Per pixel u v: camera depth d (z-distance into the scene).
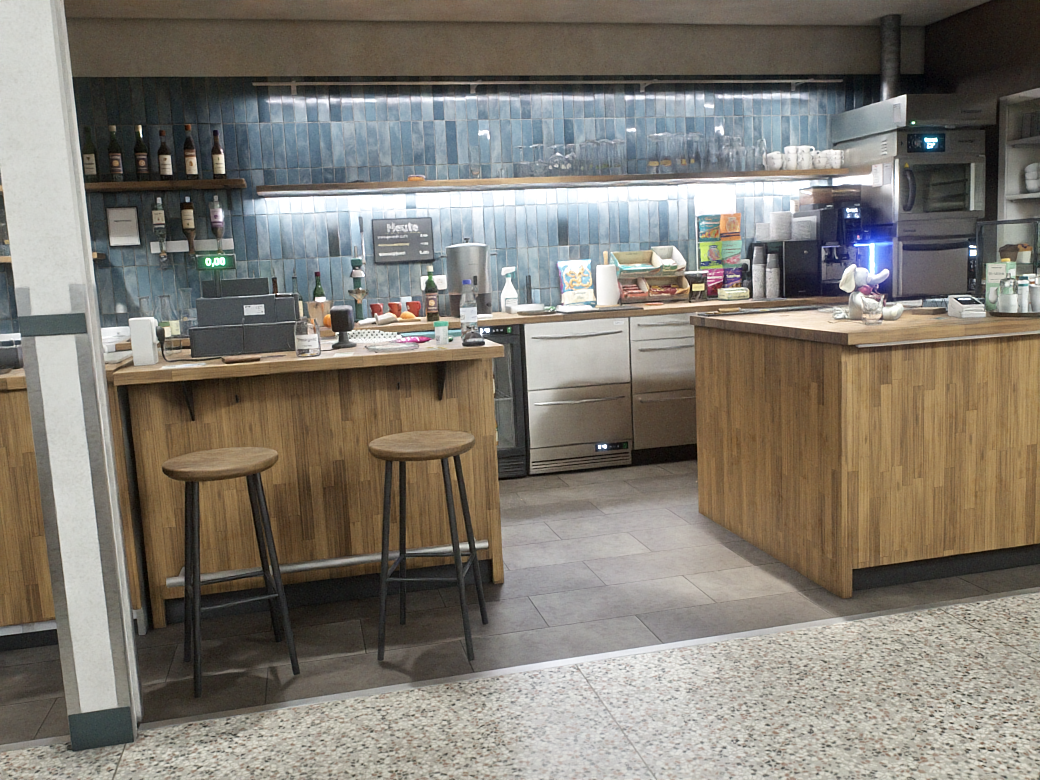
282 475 3.242
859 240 5.547
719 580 3.394
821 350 3.159
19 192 2.208
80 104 4.953
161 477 3.147
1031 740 2.213
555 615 3.140
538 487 4.921
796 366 3.329
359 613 3.248
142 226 5.098
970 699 2.425
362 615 3.228
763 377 3.578
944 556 3.295
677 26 5.673
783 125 5.916
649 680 2.625
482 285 5.165
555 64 5.525
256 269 5.266
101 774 2.271
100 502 2.334
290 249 5.297
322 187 5.057
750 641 2.852
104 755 2.362
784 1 5.277
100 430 2.326
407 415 3.320
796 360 3.326
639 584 3.395
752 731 2.319
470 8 5.094
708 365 4.060
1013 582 3.229
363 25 5.243
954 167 5.648
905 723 2.321
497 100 5.470
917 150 5.368
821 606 3.101
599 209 5.698
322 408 3.246
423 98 5.369
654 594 3.287
